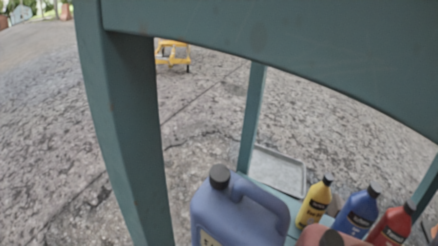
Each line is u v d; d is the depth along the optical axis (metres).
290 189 0.898
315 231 0.287
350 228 0.438
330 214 0.775
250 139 0.641
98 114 0.130
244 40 0.056
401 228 0.351
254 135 0.645
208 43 0.063
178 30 0.067
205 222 0.304
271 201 0.273
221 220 0.296
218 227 0.292
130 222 0.197
